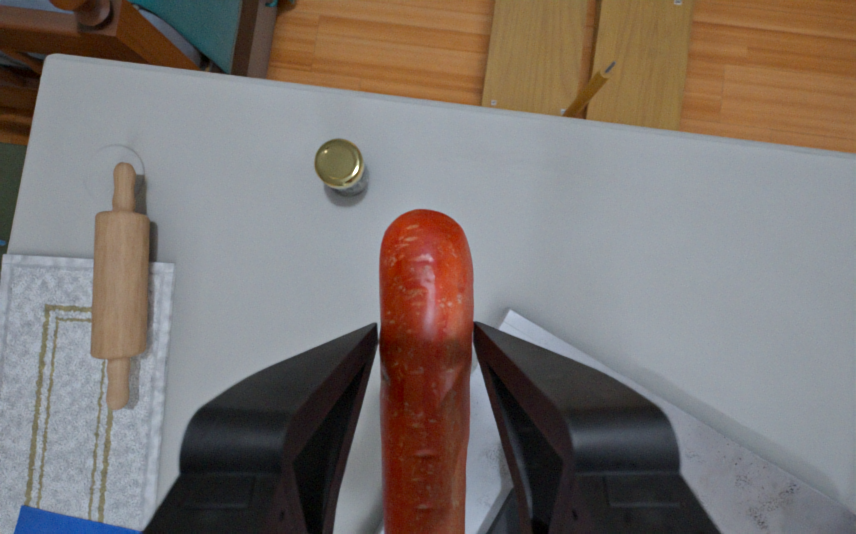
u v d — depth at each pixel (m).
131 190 0.357
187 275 0.379
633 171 0.377
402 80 1.147
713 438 0.345
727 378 0.365
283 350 0.373
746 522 0.341
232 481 0.065
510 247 0.375
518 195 0.378
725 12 1.142
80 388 0.370
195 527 0.058
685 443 0.346
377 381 0.370
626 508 0.060
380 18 1.159
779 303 0.368
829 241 0.370
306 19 1.163
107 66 0.392
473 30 1.152
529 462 0.098
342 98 0.386
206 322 0.376
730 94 1.128
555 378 0.084
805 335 0.366
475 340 0.140
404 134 0.383
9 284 0.377
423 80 1.146
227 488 0.064
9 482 0.367
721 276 0.370
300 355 0.102
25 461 0.367
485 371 0.127
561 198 0.377
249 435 0.067
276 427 0.068
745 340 0.366
